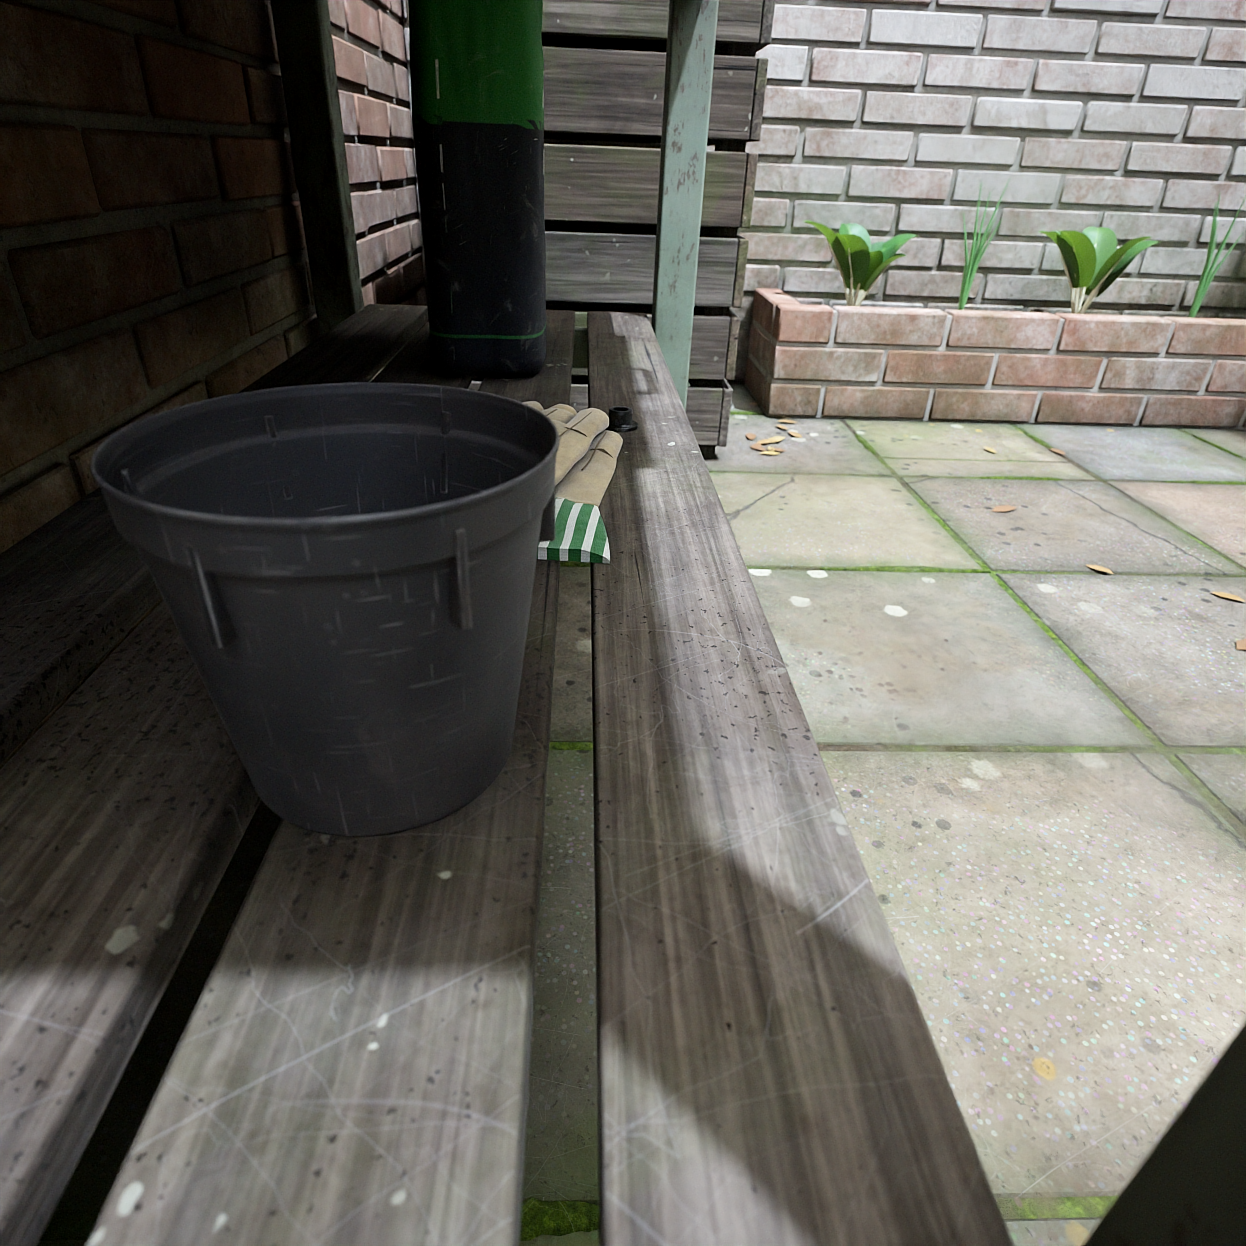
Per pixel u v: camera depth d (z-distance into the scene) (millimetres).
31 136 549
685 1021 207
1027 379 1777
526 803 275
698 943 228
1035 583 1116
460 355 770
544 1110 476
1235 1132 121
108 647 377
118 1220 165
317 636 206
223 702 235
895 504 1361
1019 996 554
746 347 2013
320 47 949
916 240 1898
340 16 1247
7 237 539
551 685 346
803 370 1747
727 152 1257
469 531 205
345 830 255
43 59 563
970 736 807
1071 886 641
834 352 1730
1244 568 1190
